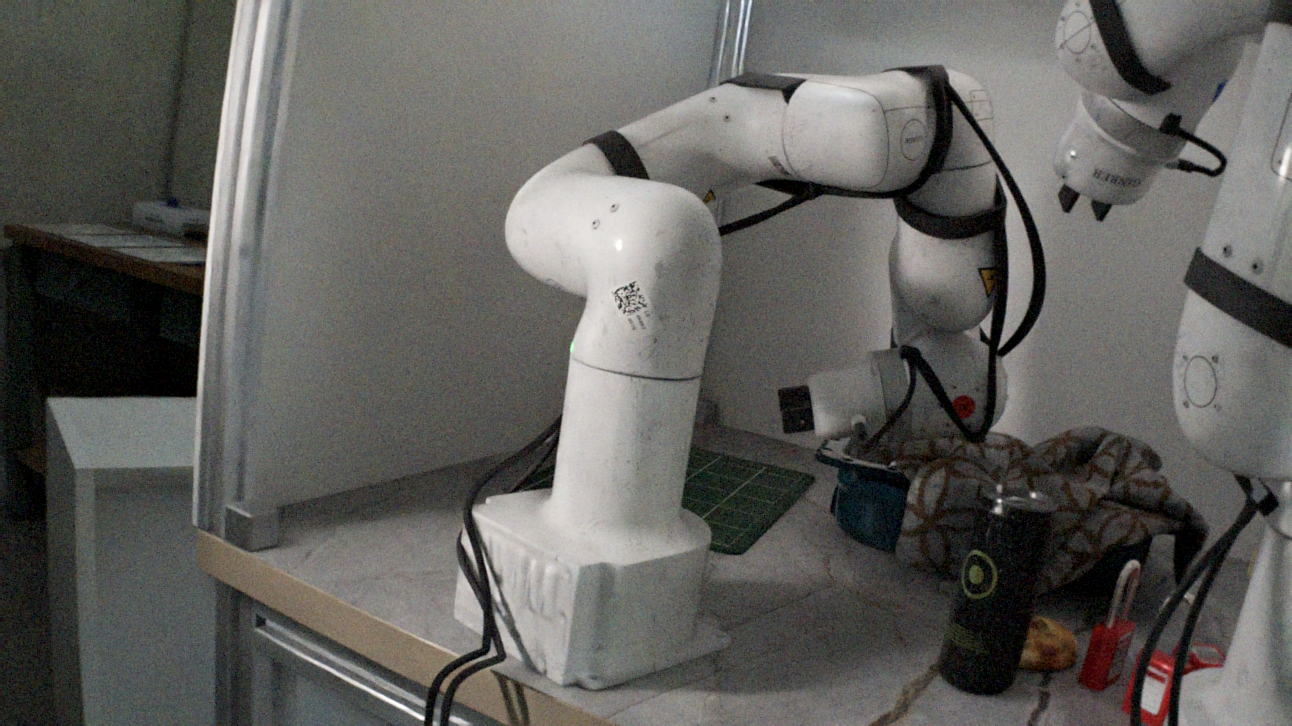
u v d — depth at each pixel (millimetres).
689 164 766
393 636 647
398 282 878
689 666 651
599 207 632
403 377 909
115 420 1451
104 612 1304
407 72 829
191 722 1411
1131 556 836
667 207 611
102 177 3024
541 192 681
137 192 3151
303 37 729
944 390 830
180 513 1344
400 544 779
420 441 946
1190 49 518
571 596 591
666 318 615
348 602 665
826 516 1003
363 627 660
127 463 1285
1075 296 1093
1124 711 643
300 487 828
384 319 873
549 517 654
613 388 623
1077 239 1086
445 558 767
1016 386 1134
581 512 641
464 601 653
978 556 648
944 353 847
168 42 3108
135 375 3295
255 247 708
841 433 855
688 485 1034
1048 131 1090
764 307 1278
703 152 770
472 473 978
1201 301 412
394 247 864
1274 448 394
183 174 3193
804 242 1245
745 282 1287
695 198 624
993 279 802
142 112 3094
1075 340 1097
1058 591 868
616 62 1080
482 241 961
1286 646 447
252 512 716
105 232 2750
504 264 996
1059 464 862
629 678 620
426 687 651
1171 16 508
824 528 965
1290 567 450
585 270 636
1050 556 814
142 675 1353
